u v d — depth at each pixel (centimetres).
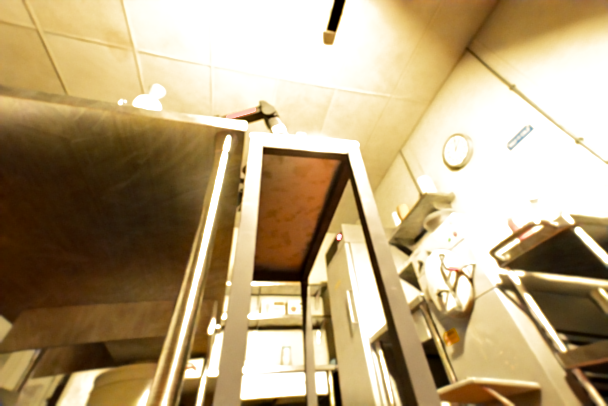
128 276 133.4
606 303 114.6
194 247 55.8
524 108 210.3
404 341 50.6
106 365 167.7
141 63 261.9
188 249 122.3
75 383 319.8
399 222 316.4
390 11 244.0
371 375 226.5
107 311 147.6
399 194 347.6
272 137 83.7
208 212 61.5
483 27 257.8
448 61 279.1
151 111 77.1
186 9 233.8
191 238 116.7
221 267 135.5
